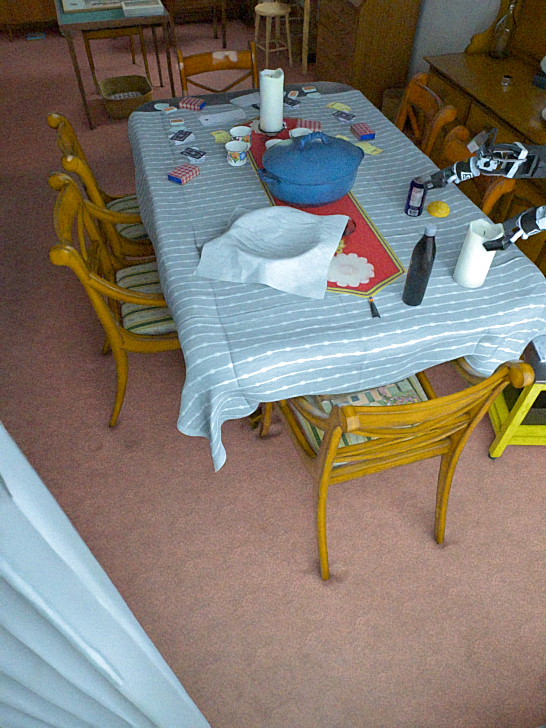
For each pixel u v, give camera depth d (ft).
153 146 6.771
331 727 4.720
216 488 6.308
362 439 4.943
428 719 4.761
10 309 8.430
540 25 8.349
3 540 1.126
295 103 7.559
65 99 13.947
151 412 7.063
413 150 6.642
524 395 5.666
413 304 4.713
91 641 1.684
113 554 5.770
